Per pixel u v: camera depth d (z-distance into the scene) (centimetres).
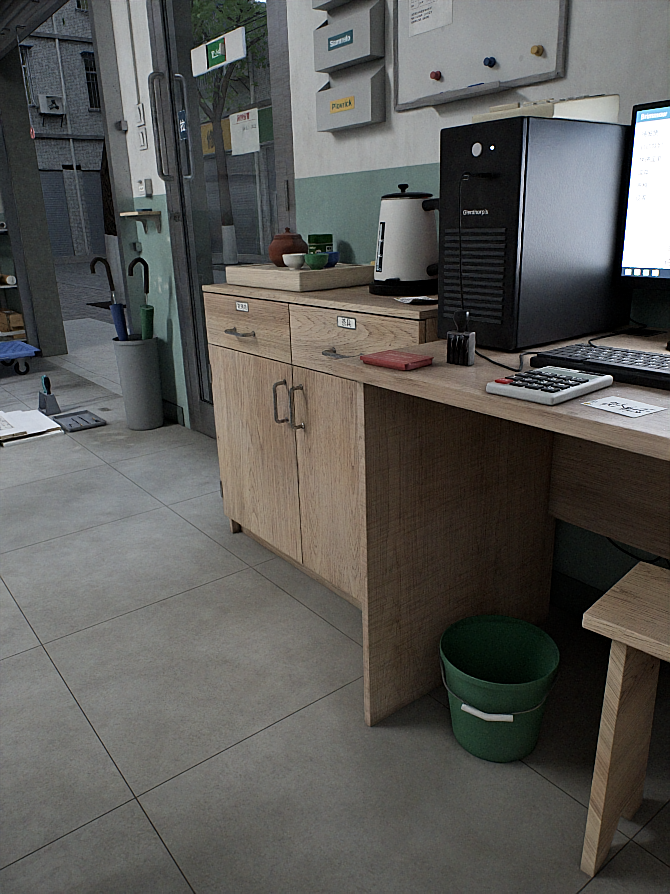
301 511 180.4
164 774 126.3
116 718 141.1
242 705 143.6
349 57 184.3
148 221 322.5
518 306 109.9
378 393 116.1
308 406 166.6
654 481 134.7
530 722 122.9
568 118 106.8
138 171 319.5
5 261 564.1
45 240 517.8
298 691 147.3
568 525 167.0
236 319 185.5
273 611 177.7
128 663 158.7
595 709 138.8
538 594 163.5
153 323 344.6
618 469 140.5
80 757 131.0
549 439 150.8
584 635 163.0
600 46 135.0
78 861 109.5
